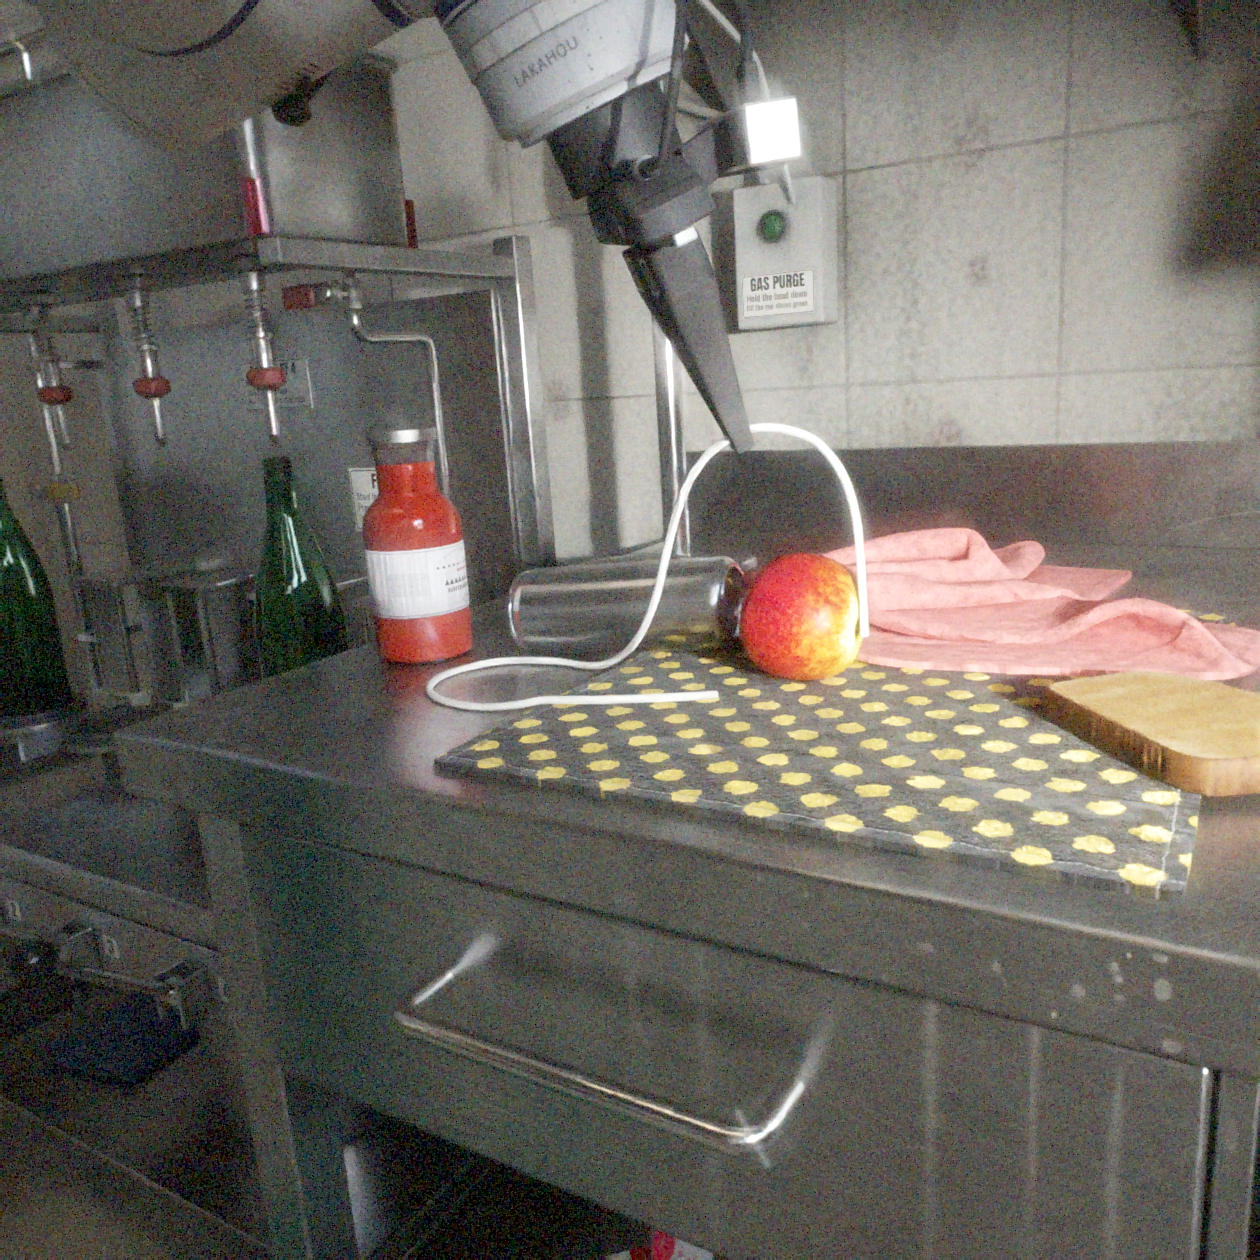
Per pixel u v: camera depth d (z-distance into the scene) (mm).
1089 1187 359
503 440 1124
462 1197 1111
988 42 922
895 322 1020
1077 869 359
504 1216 1332
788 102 448
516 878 457
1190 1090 333
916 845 385
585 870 435
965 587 661
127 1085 1315
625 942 443
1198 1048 321
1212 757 405
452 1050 454
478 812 460
